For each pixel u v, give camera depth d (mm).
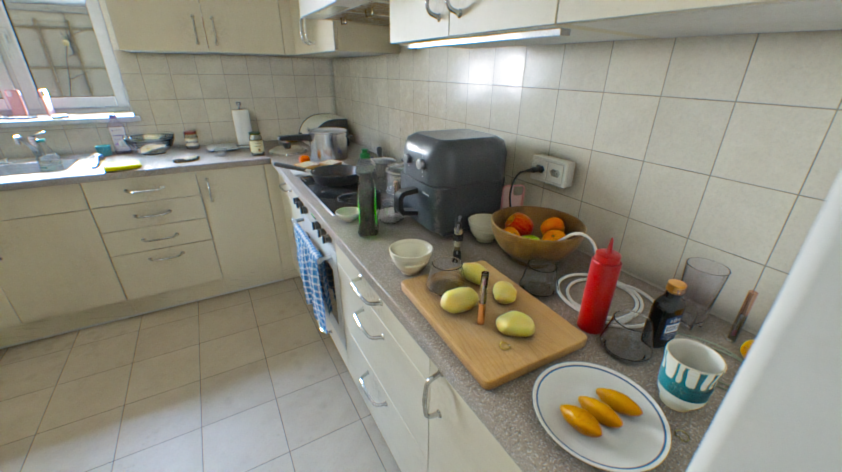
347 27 1625
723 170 740
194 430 1489
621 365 661
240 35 2071
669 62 784
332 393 1684
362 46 1689
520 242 901
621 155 923
